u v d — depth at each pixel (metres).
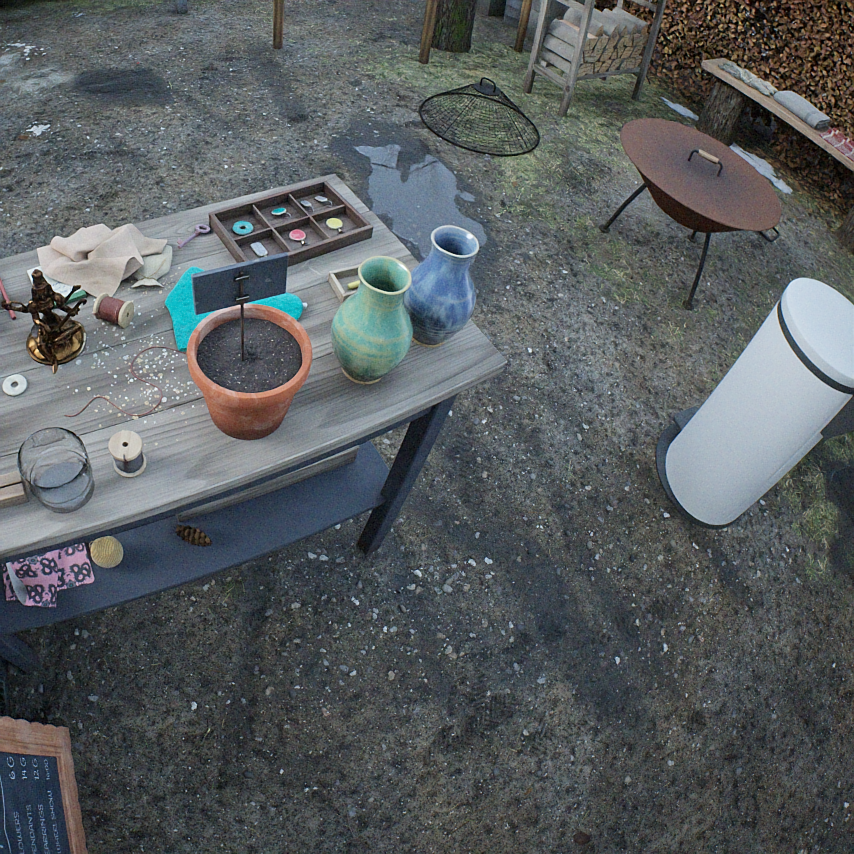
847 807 0.423
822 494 1.172
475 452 1.536
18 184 2.607
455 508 1.412
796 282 1.012
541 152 2.732
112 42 3.857
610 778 0.783
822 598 0.923
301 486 1.203
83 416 0.809
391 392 0.823
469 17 3.552
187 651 1.171
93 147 2.820
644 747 0.815
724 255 2.096
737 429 1.088
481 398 1.676
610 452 1.473
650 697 0.908
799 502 1.181
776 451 0.983
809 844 0.409
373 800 0.867
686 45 3.222
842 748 0.563
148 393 0.838
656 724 0.849
